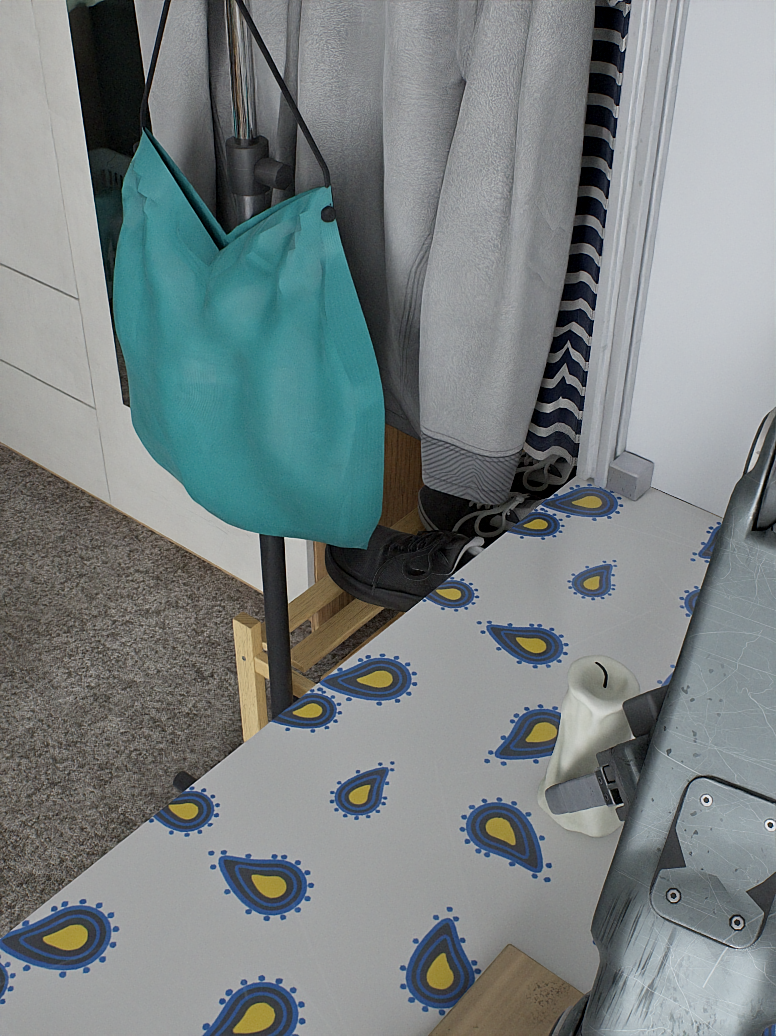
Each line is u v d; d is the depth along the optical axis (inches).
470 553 60.26
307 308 40.05
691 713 16.32
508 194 38.55
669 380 41.07
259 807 32.51
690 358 40.14
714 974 15.85
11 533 87.84
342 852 31.42
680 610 38.64
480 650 37.18
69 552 86.24
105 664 77.69
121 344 46.37
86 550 86.43
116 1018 27.85
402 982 28.60
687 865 16.15
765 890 15.77
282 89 37.01
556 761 31.63
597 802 28.09
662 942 16.09
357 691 35.82
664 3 33.91
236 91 39.33
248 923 29.79
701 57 35.21
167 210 42.42
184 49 44.66
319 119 42.57
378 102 42.23
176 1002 28.16
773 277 36.95
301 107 42.40
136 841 31.64
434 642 37.44
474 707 35.36
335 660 78.12
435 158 39.91
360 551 61.39
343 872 30.95
